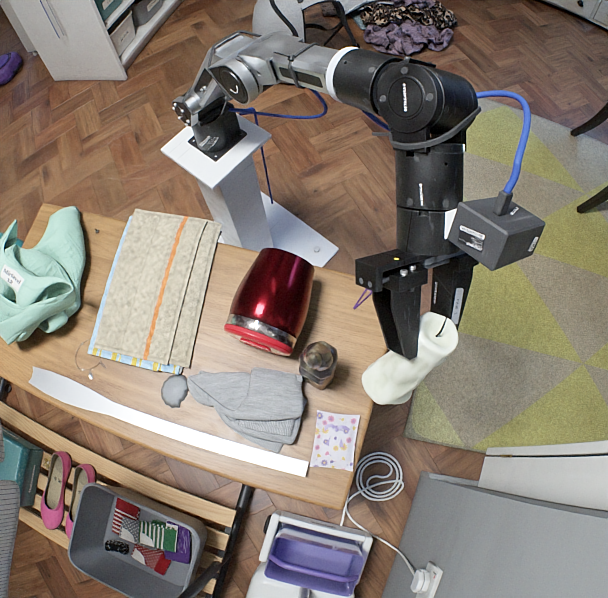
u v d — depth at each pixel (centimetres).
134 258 76.1
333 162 150.9
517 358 125.6
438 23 170.3
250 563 108.0
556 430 117.3
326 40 175.1
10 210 150.4
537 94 164.4
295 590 88.6
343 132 155.6
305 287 66.5
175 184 149.8
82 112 166.4
